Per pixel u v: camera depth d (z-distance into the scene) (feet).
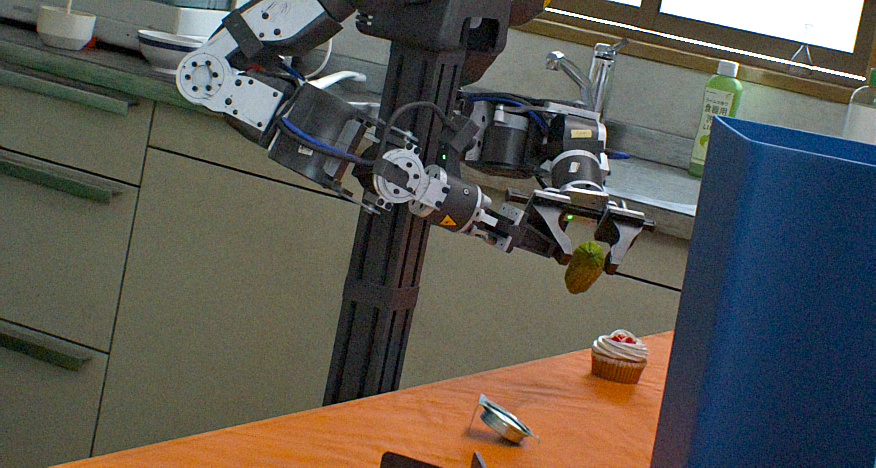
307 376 12.377
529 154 8.757
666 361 9.562
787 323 6.314
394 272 8.481
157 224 12.810
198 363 12.693
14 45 13.149
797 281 6.298
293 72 8.127
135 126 12.873
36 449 13.198
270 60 8.109
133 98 12.878
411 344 12.088
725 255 6.328
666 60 13.589
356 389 8.558
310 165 7.870
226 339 12.609
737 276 6.300
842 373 6.333
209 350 12.660
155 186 12.815
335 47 14.644
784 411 6.347
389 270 8.491
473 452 7.345
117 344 12.938
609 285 11.575
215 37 8.013
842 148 7.062
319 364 12.343
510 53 14.085
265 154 12.488
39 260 13.180
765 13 13.624
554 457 7.493
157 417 12.818
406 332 8.655
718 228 6.491
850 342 6.321
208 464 6.583
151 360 12.834
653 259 11.466
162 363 12.801
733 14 13.714
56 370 13.130
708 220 6.692
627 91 13.735
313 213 12.354
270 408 12.484
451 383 8.308
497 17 8.514
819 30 13.474
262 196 12.499
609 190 11.709
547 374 8.809
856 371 6.332
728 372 6.333
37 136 13.181
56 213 13.123
